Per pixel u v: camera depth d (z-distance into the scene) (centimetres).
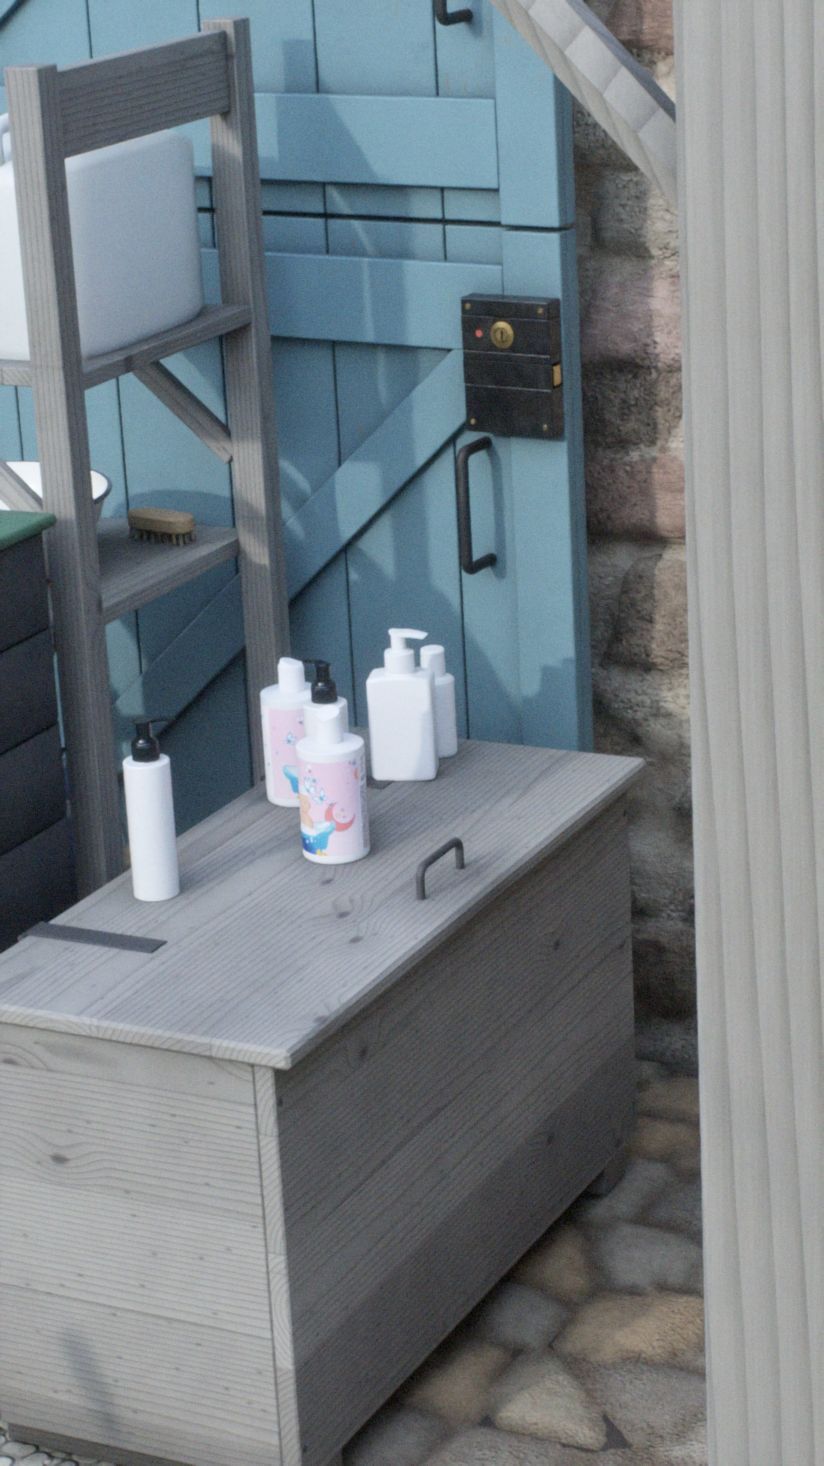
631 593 382.2
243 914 317.8
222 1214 296.1
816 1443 140.5
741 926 134.2
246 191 362.3
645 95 128.6
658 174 129.1
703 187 124.7
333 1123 300.3
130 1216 301.2
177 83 348.5
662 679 384.6
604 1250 354.7
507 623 377.0
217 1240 297.3
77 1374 310.4
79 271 338.6
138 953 309.6
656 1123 383.5
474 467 372.8
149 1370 306.1
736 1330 140.6
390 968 303.4
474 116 356.9
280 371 382.7
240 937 312.2
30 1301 310.2
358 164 366.5
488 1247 335.7
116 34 380.1
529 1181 343.7
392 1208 313.7
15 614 328.6
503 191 357.8
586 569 371.5
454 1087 324.0
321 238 374.1
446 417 370.9
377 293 370.4
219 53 355.8
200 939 312.2
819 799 130.7
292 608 392.4
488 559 373.6
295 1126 293.4
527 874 335.1
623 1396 324.2
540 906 339.0
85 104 332.6
